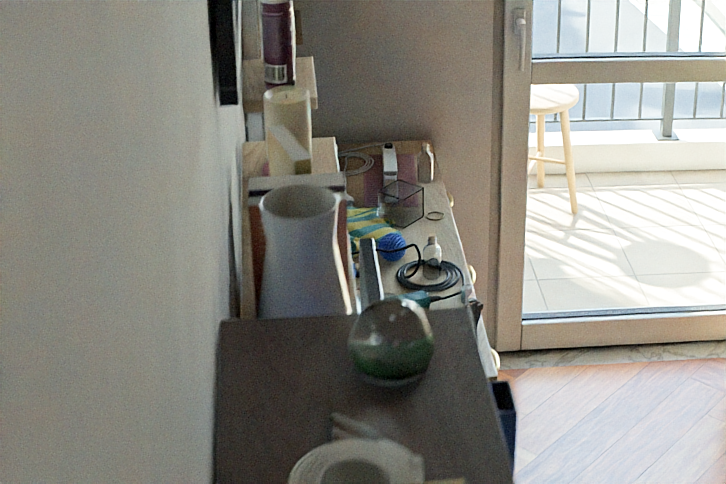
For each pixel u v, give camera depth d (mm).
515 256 3975
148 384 616
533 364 4117
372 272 2296
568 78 3669
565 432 3833
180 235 852
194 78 1072
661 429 3827
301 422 1086
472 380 1125
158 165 721
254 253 1655
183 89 940
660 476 3654
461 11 3465
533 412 3916
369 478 1002
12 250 321
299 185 1486
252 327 1204
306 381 1133
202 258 1065
